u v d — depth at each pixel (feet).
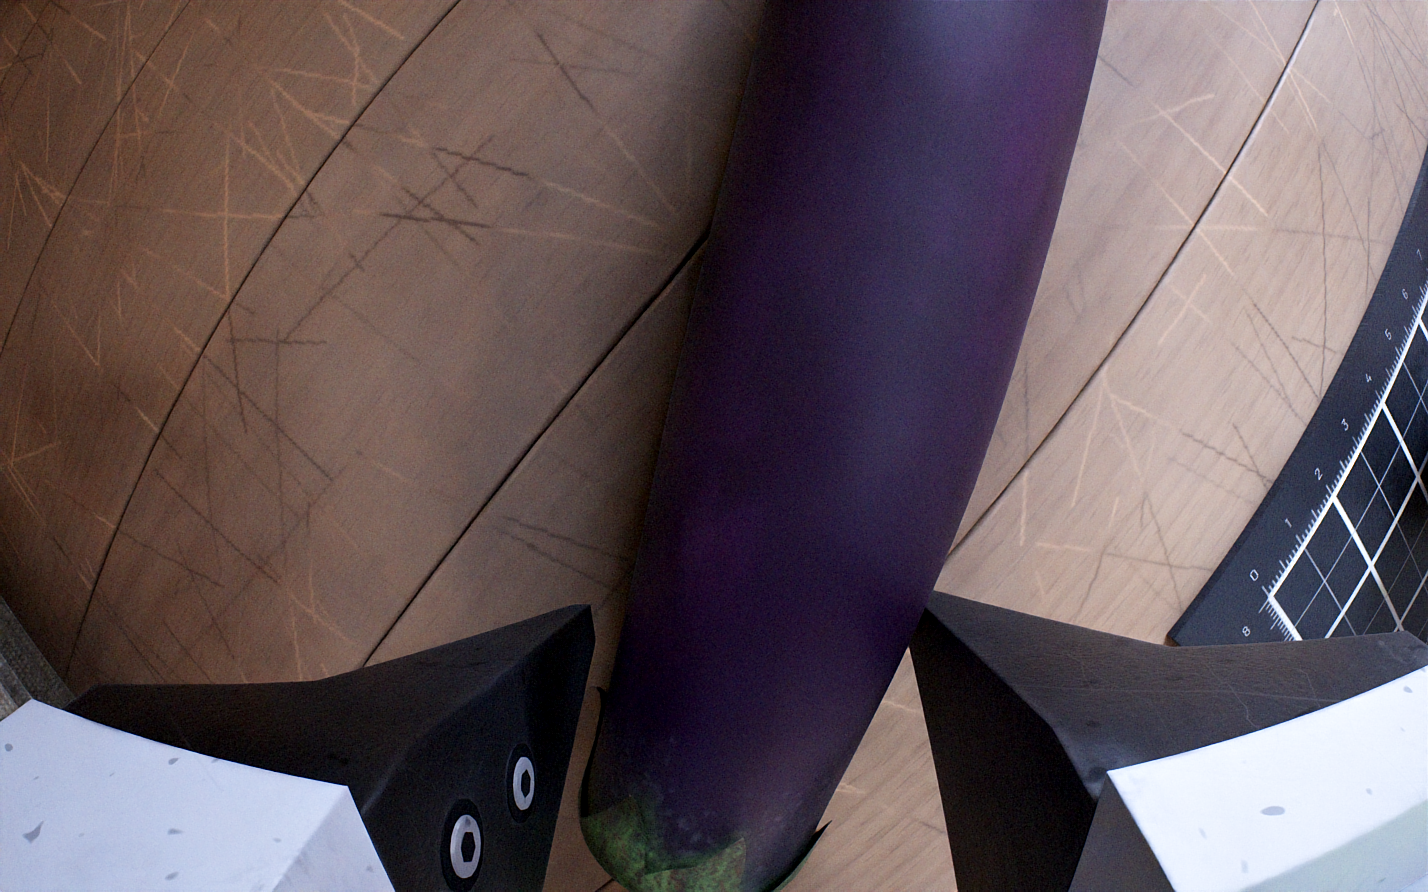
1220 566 0.354
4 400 0.383
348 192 0.359
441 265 0.360
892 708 0.371
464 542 0.373
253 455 0.375
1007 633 0.212
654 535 0.262
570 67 0.348
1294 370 0.344
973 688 0.195
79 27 0.355
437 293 0.362
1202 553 0.356
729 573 0.235
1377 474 0.336
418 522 0.373
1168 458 0.353
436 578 0.375
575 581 0.372
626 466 0.365
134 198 0.364
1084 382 0.352
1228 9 0.324
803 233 0.230
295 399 0.370
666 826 0.243
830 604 0.230
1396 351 0.328
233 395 0.372
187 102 0.357
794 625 0.229
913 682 0.370
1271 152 0.332
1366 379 0.331
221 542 0.381
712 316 0.253
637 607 0.264
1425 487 0.334
